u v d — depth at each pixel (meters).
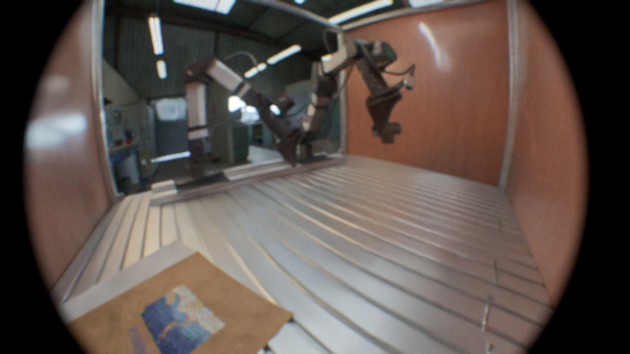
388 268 0.260
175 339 0.124
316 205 0.503
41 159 0.147
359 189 0.609
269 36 6.998
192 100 0.524
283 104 0.567
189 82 0.496
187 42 4.982
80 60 0.244
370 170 0.835
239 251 0.312
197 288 0.210
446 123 0.711
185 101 5.934
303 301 0.211
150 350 0.102
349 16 2.778
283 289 0.232
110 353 0.084
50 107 0.166
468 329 0.120
